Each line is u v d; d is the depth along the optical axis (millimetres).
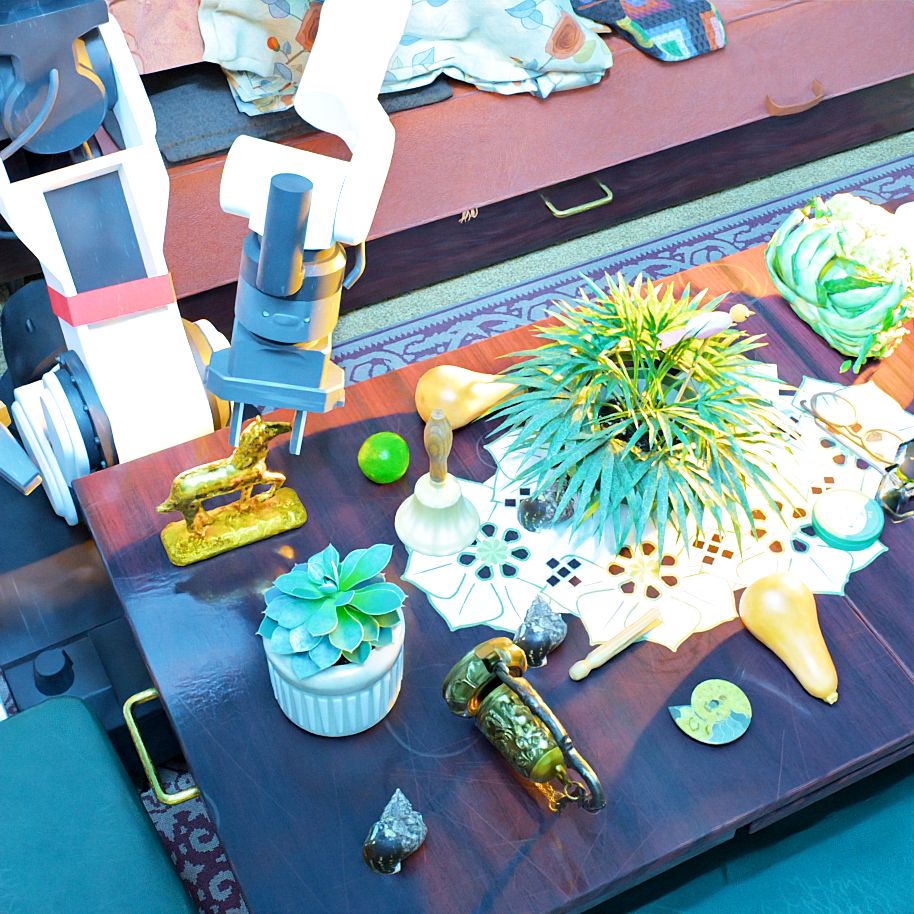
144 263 1513
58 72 1387
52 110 1413
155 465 1470
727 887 1357
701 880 1362
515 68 2188
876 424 1526
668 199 2655
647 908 1342
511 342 1602
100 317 1449
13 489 1993
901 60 2637
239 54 1962
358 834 1200
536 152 2364
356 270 1243
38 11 1340
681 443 1366
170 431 1512
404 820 1174
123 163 1435
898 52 2617
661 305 1335
